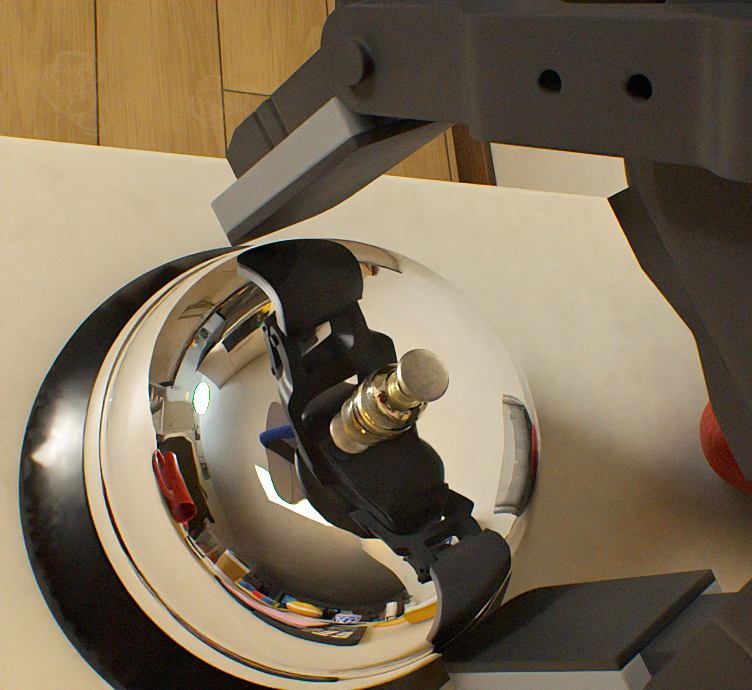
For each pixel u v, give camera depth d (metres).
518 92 0.095
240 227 0.147
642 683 0.126
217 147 1.055
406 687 0.166
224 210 0.148
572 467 0.200
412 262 0.155
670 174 0.094
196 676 0.153
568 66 0.091
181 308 0.143
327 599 0.133
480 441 0.143
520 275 0.211
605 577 0.195
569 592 0.155
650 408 0.212
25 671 0.153
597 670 0.128
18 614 0.156
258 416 0.133
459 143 1.153
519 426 0.149
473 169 1.121
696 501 0.209
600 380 0.210
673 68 0.084
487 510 0.142
